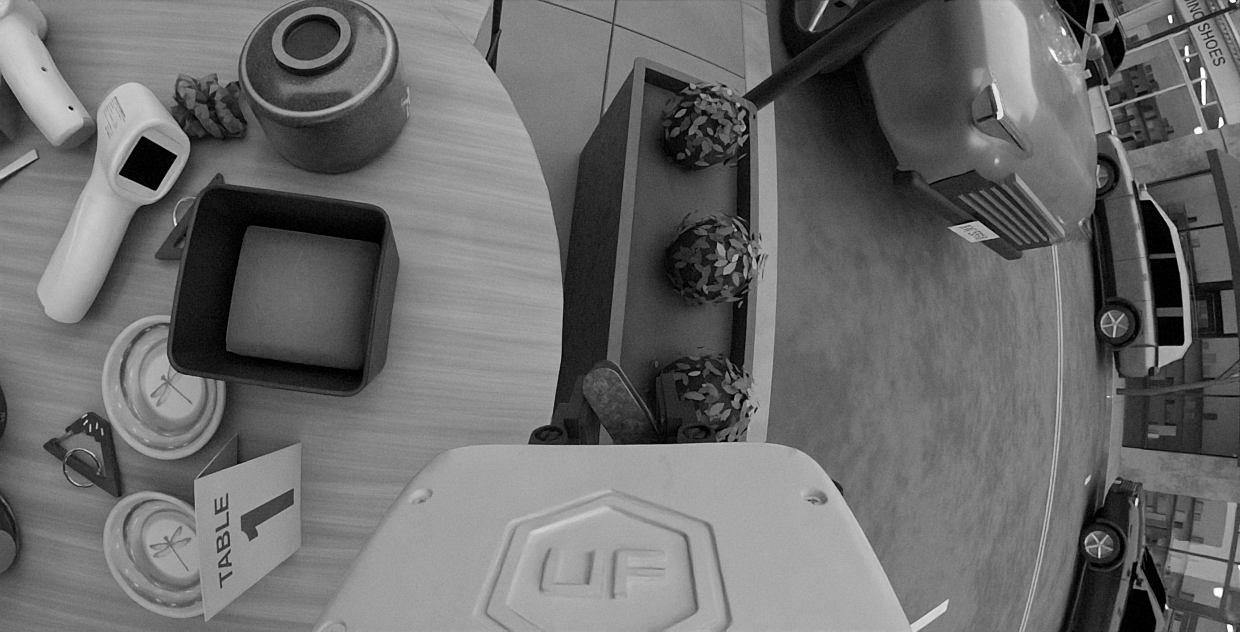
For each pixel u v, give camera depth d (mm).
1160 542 5924
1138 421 6024
